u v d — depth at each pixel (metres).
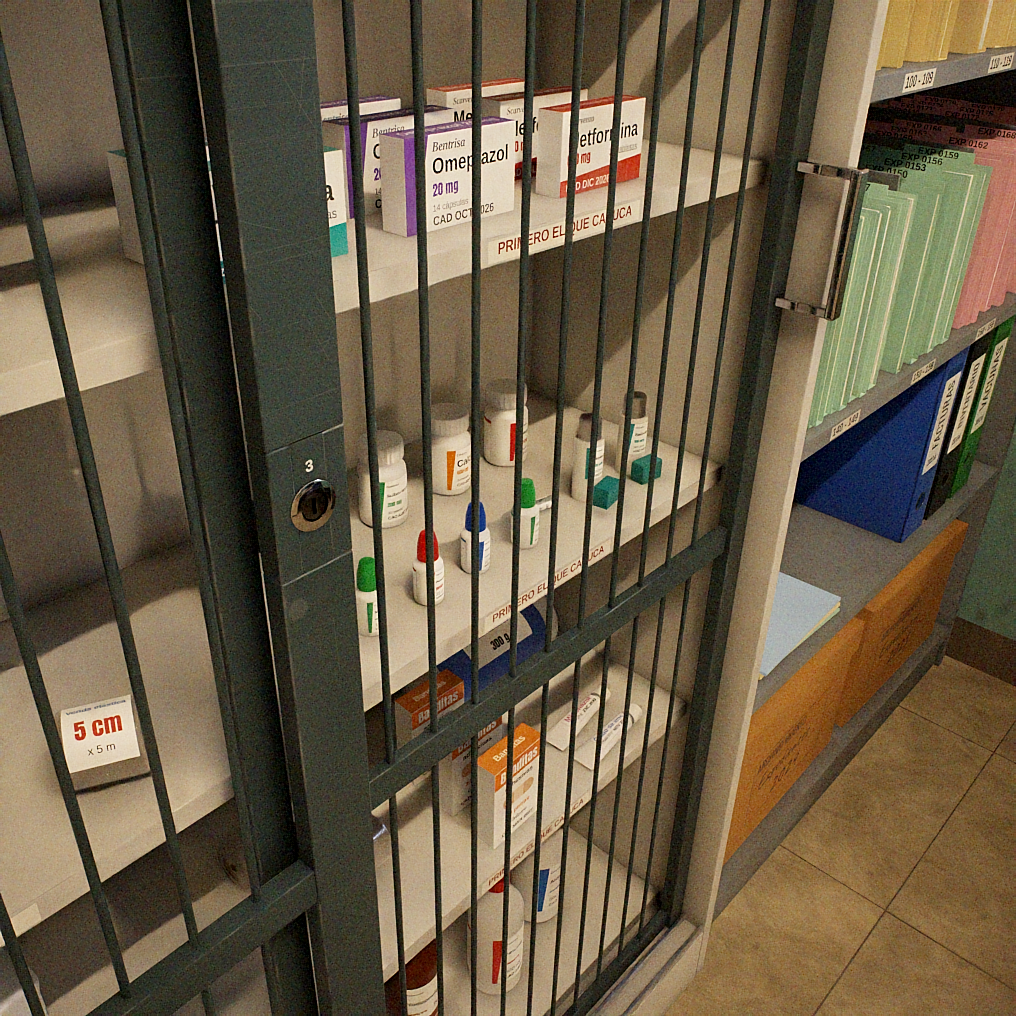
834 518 1.612
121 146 0.725
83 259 0.596
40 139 0.682
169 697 0.717
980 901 1.524
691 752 1.191
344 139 0.659
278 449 0.496
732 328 0.974
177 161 0.437
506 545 0.900
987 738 1.832
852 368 1.105
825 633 1.348
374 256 0.612
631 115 0.778
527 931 1.327
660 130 0.948
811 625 1.344
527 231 0.631
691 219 0.960
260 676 0.593
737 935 1.465
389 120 0.681
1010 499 1.831
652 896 1.379
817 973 1.414
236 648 0.570
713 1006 1.368
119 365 0.488
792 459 0.982
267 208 0.441
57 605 0.810
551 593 0.816
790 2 0.821
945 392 1.432
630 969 1.304
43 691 0.455
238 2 0.396
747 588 1.081
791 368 0.945
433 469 0.962
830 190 0.856
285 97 0.427
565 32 0.980
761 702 1.246
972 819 1.664
